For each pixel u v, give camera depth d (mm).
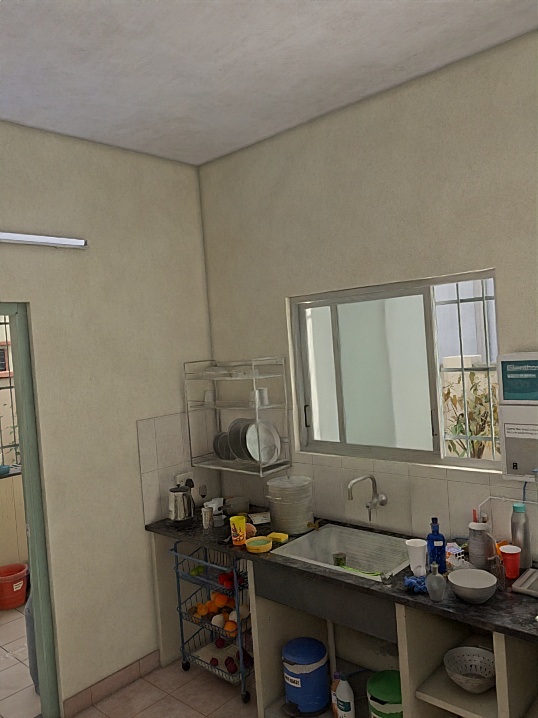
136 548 3243
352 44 2294
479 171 2469
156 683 3147
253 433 3239
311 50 2317
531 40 2294
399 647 2216
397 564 2757
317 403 3267
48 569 2897
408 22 2161
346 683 2537
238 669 3047
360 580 2336
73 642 2941
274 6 1995
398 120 2712
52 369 2913
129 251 3285
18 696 3119
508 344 2435
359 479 2742
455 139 2532
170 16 2010
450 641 2467
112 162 3223
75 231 3038
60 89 2497
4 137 2777
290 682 2704
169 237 3504
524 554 2330
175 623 3376
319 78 2572
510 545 2478
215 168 3583
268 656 2802
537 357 2156
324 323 3195
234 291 3541
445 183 2576
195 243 3657
